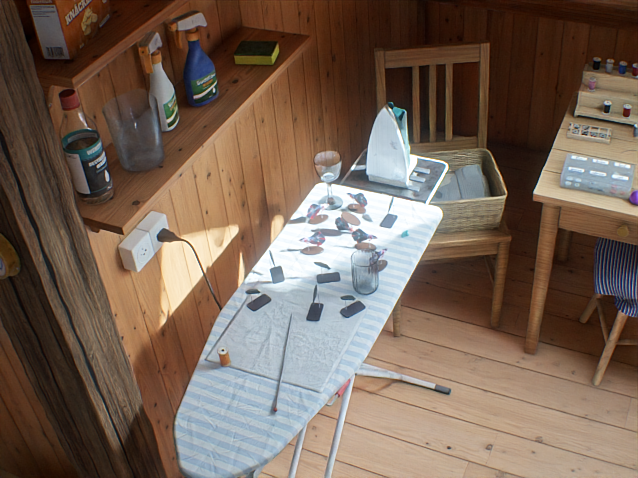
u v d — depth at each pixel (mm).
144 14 1557
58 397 1737
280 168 2670
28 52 1290
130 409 1824
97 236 1856
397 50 2736
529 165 3801
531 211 3539
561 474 2517
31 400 1934
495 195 2798
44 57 1437
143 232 1967
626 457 2540
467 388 2820
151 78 1774
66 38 1401
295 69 2603
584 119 2724
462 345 2976
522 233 3432
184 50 2005
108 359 1706
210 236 2346
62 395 1726
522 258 3311
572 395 2755
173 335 2277
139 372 2154
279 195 2710
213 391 1774
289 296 1986
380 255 2021
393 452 2640
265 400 1745
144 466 1941
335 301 1961
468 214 2704
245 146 2414
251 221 2564
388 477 2569
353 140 3224
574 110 2774
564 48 3501
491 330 3021
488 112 3878
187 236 2228
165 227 2031
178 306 2268
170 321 2245
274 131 2567
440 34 3729
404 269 2030
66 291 1528
